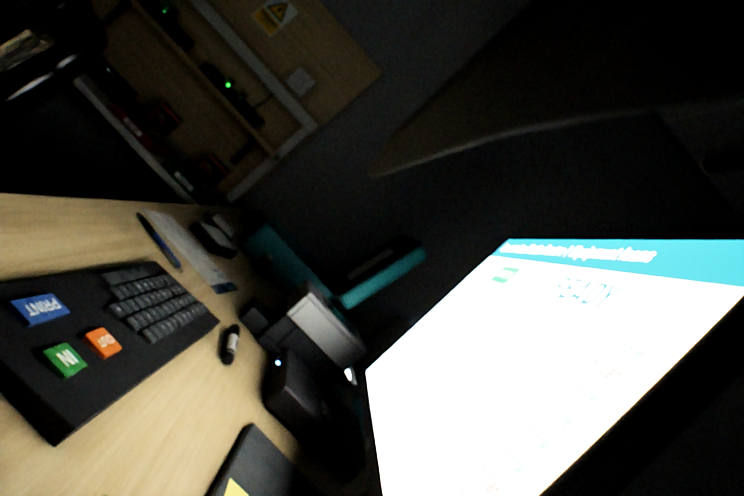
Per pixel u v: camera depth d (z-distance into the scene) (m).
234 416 0.613
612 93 0.053
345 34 2.205
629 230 2.386
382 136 2.255
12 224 0.518
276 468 0.569
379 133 2.253
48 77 1.312
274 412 0.712
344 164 2.246
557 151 2.333
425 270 2.303
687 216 2.411
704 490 1.755
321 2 2.201
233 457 0.512
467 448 0.358
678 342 0.278
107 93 1.935
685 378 0.258
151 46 2.133
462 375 0.476
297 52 2.190
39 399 0.341
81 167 2.143
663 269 0.355
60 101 2.121
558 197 2.345
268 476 0.539
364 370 2.008
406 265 1.526
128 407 0.450
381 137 2.255
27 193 2.127
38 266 0.501
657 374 0.270
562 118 0.060
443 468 0.360
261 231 1.473
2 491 0.285
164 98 2.149
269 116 2.193
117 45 2.120
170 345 0.566
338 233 2.259
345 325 0.968
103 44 1.377
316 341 0.933
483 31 2.273
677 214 2.405
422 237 2.295
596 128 2.345
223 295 0.965
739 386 1.992
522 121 0.065
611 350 0.322
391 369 0.677
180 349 0.578
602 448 0.258
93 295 0.520
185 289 0.745
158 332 0.557
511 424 0.340
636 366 0.289
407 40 2.244
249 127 2.022
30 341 0.381
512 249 0.717
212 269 1.036
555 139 2.329
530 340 0.427
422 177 2.281
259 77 2.155
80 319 0.463
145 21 2.125
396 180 2.271
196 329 0.666
